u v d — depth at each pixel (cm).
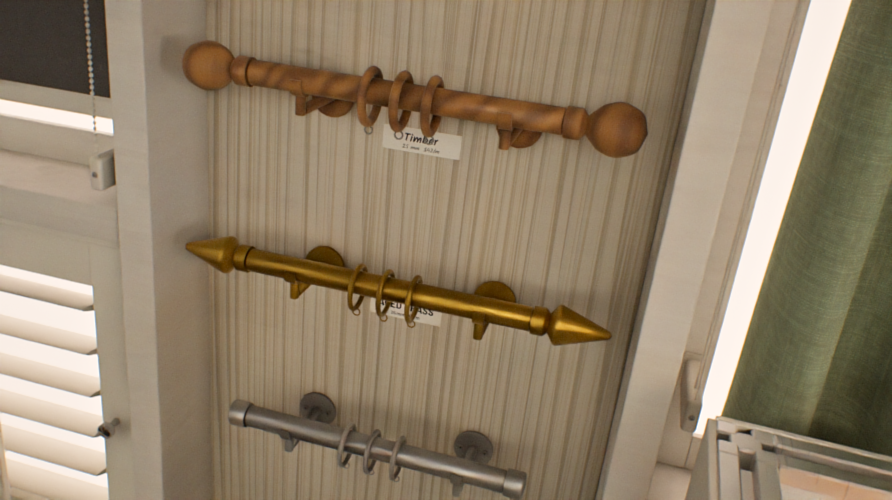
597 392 89.3
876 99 59.6
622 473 76.6
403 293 80.4
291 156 89.2
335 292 94.0
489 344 90.9
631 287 83.8
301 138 88.1
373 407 98.5
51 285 105.1
